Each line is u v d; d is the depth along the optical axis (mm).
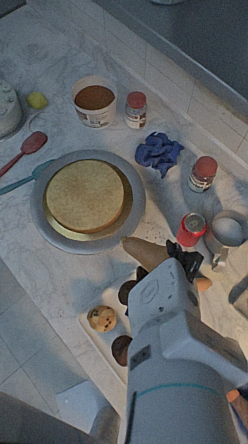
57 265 848
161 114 1015
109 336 775
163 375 265
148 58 906
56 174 781
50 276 837
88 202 748
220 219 827
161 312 348
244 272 832
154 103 1005
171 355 276
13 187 925
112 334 777
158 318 354
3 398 230
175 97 929
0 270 1761
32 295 819
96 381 740
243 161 867
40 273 840
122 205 759
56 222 764
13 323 1652
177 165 958
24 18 1224
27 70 1118
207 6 431
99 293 818
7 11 1248
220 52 397
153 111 1037
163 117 1018
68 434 243
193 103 882
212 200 912
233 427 244
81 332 782
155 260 487
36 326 1645
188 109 918
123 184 800
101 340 772
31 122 1030
